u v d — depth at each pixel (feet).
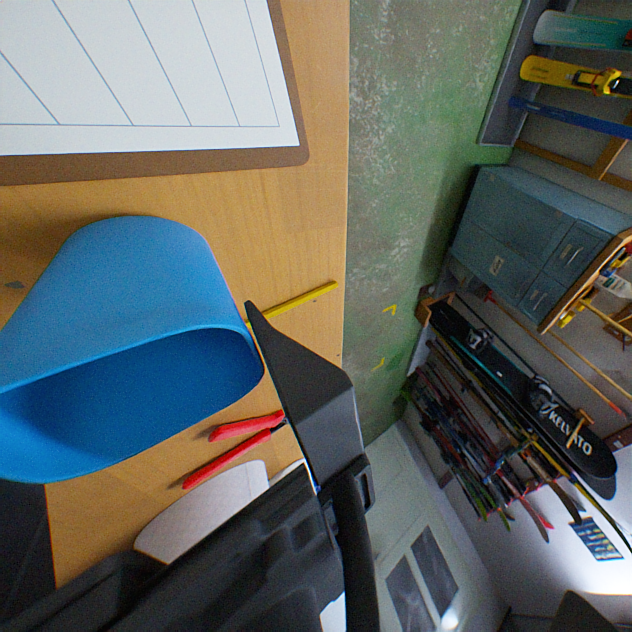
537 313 4.366
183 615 0.199
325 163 0.593
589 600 6.883
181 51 0.375
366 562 0.249
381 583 9.706
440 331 6.683
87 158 0.385
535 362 6.219
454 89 3.554
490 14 3.265
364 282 4.854
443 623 9.416
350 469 0.375
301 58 0.463
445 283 7.097
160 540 0.981
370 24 2.546
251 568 0.227
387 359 7.874
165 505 1.017
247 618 0.226
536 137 4.922
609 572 6.200
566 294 3.835
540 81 3.966
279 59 0.437
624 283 4.006
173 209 0.480
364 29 2.539
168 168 0.437
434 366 9.562
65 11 0.314
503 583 9.889
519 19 3.503
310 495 0.244
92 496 0.777
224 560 0.201
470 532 10.956
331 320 0.962
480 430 8.669
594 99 4.143
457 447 8.778
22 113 0.336
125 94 0.369
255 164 0.504
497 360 6.199
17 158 0.354
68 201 0.406
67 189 0.398
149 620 0.179
